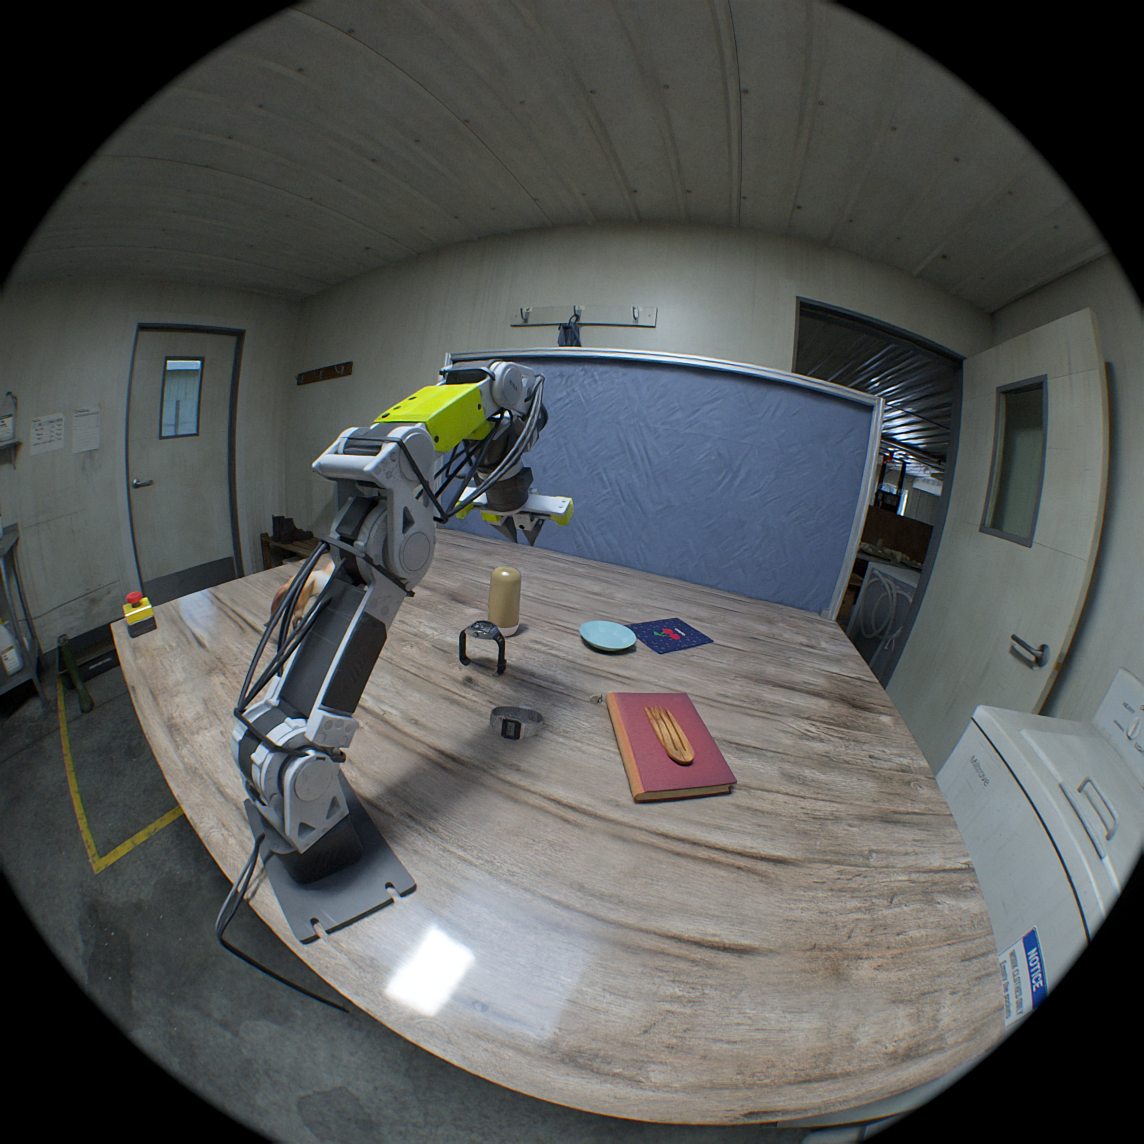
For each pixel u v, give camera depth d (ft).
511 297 5.119
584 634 2.513
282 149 1.530
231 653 1.629
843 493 3.202
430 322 5.719
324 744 0.735
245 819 0.811
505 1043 0.409
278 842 0.648
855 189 1.813
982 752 1.128
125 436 3.753
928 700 3.358
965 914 0.448
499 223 4.387
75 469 2.734
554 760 1.449
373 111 1.471
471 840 1.027
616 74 1.240
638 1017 0.497
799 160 1.790
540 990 0.573
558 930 0.760
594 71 1.222
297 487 8.206
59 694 2.140
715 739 1.649
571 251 4.568
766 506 3.557
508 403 1.156
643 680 2.114
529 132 2.217
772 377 3.076
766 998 0.490
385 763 1.267
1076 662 1.251
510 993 0.555
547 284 4.870
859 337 5.723
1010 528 2.673
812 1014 0.388
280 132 1.214
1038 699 1.431
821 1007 0.400
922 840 0.885
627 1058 0.377
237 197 2.032
